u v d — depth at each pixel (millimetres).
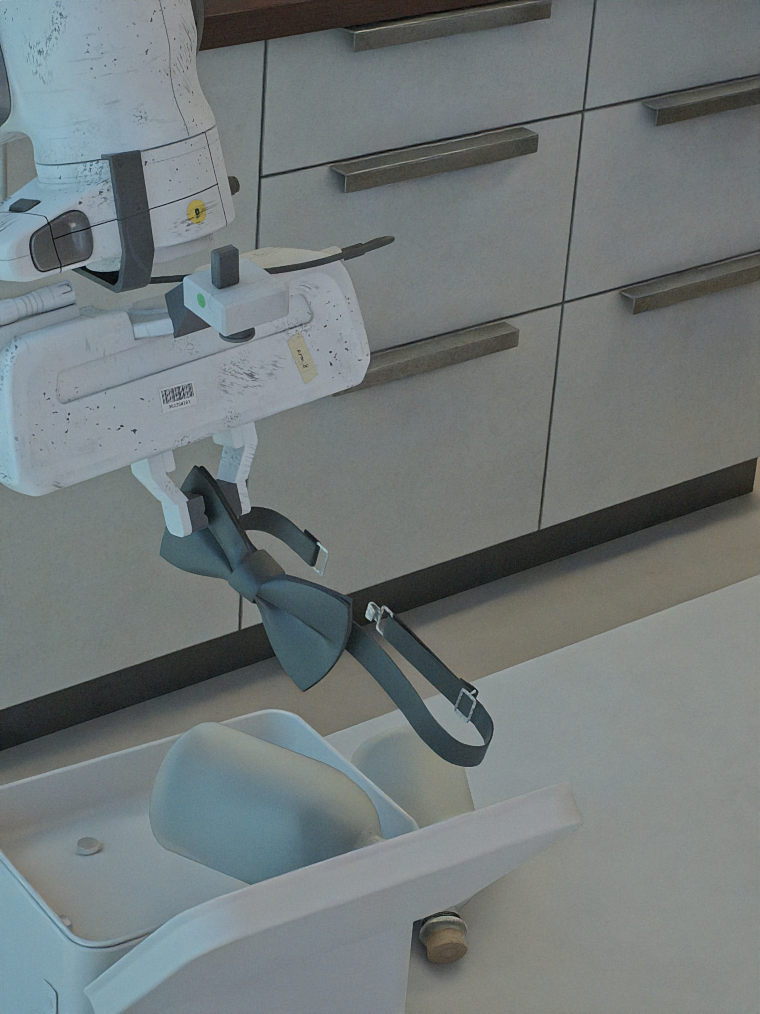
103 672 2989
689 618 1906
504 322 3183
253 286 1140
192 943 1127
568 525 3528
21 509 2808
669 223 3313
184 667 3158
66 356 1172
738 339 3505
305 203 2894
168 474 2928
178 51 1157
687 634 1884
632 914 1567
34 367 1164
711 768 1722
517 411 3271
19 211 1165
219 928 1123
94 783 1403
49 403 1171
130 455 1198
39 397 1167
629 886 1593
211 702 3145
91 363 1183
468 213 3068
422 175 2952
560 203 3165
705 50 3222
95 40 1135
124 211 1149
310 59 2812
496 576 3473
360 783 1403
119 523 2910
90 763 1395
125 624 2980
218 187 1181
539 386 3279
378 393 3095
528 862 1609
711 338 3466
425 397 3151
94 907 1333
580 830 1645
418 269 3052
